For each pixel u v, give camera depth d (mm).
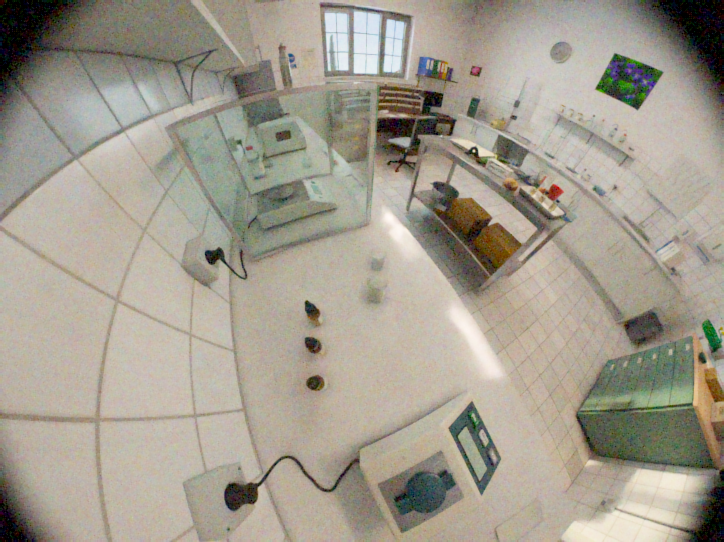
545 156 1626
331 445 311
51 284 63
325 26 1357
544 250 1893
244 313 456
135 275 179
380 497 198
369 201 553
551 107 1414
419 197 1872
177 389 195
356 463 294
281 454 295
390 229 627
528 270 1699
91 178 105
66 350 68
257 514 189
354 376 387
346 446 311
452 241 1863
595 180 1374
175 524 80
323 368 394
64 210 75
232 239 603
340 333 437
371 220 650
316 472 281
